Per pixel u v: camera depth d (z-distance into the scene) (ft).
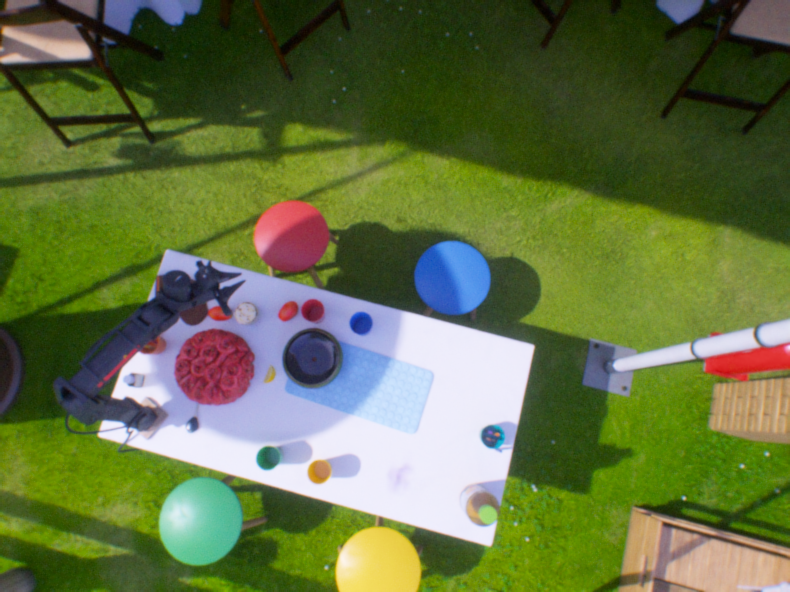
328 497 4.899
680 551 6.240
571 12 8.087
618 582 6.426
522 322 7.072
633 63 7.835
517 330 7.050
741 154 7.639
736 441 6.793
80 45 6.119
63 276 7.104
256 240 6.207
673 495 6.646
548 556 6.475
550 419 6.817
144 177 7.395
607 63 7.914
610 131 7.680
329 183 7.441
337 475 4.941
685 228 7.388
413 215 7.362
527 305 7.123
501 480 4.955
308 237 6.224
